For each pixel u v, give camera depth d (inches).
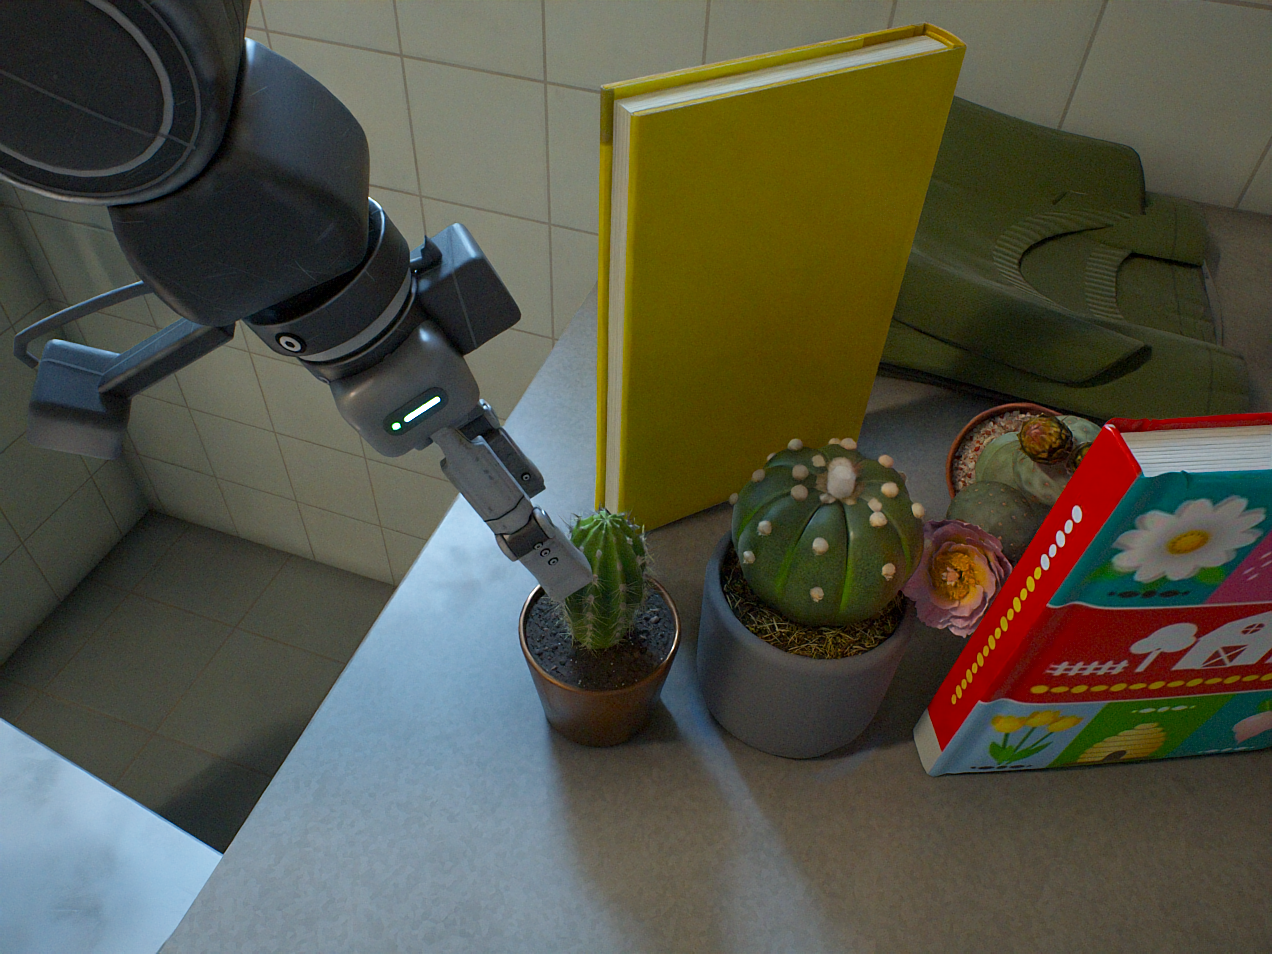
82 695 57.38
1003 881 15.76
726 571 16.21
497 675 18.14
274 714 56.91
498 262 42.28
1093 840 16.28
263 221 8.22
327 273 8.84
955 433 23.18
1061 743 16.10
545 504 21.18
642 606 15.32
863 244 17.92
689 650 18.66
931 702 16.57
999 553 15.06
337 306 9.28
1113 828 16.44
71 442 10.61
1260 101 28.61
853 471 14.47
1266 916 15.50
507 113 37.16
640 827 16.19
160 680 58.25
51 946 19.77
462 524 20.70
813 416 20.83
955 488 19.66
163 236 8.19
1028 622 13.25
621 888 15.49
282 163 8.10
